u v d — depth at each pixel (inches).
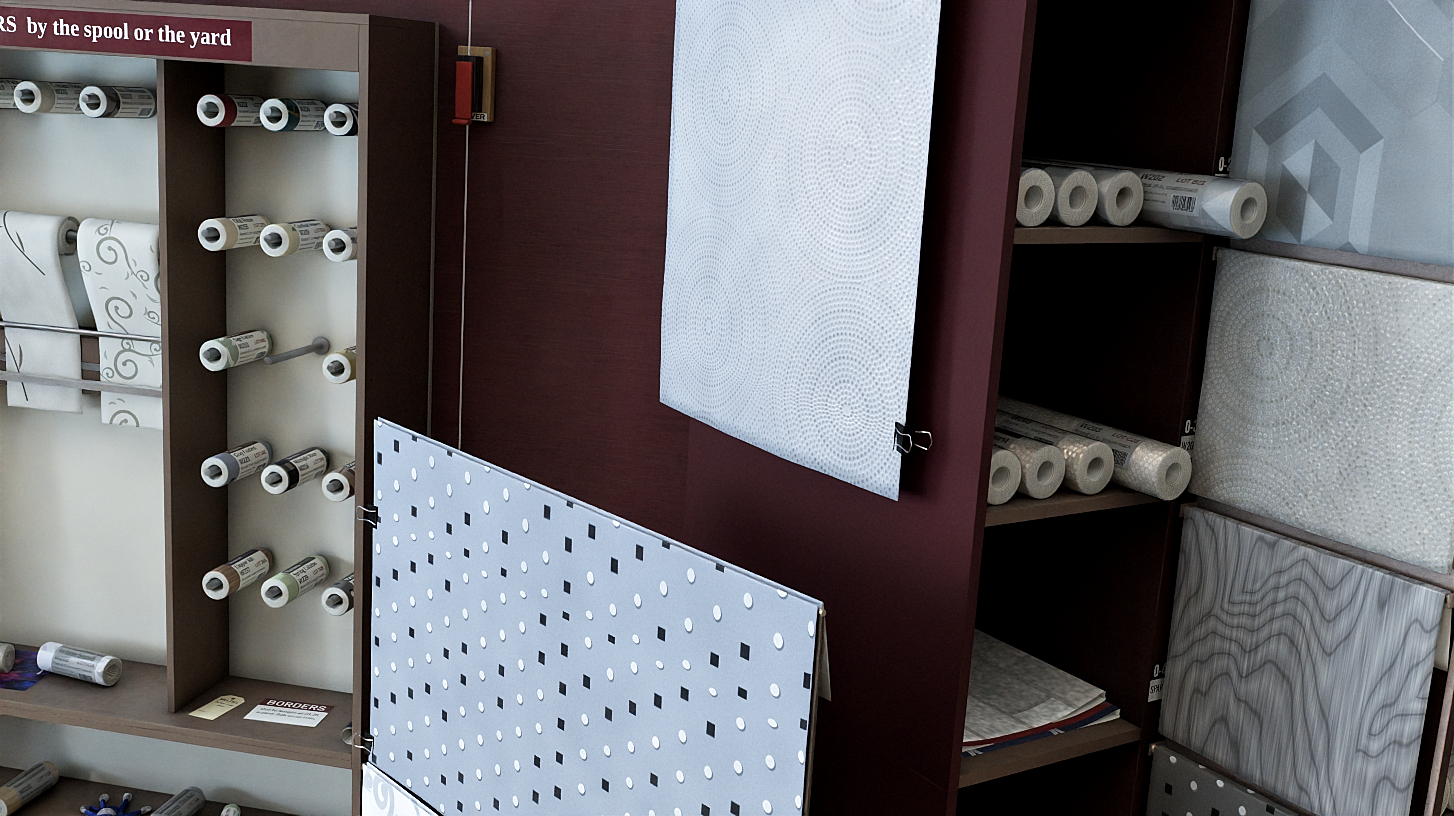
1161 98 69.98
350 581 102.22
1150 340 71.46
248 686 109.67
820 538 73.59
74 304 108.12
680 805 65.11
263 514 108.29
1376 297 62.06
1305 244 64.66
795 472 74.97
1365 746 63.85
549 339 102.07
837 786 73.75
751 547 78.69
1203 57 67.87
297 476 101.09
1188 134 68.84
